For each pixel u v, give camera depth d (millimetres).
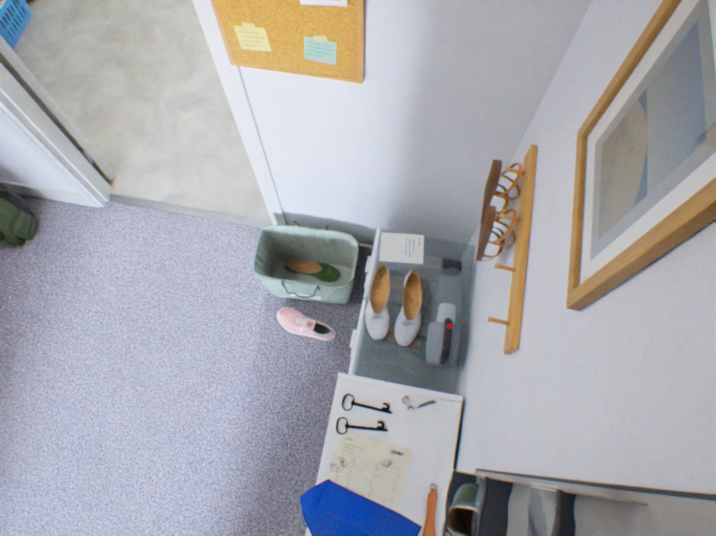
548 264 956
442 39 1122
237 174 2575
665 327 509
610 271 613
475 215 1863
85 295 2390
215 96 2725
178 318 2350
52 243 2475
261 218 2498
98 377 2270
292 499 2105
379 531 1378
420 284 1744
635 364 557
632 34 722
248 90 1433
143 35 2869
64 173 2207
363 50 1188
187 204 2528
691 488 414
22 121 1858
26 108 1849
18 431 2197
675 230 480
